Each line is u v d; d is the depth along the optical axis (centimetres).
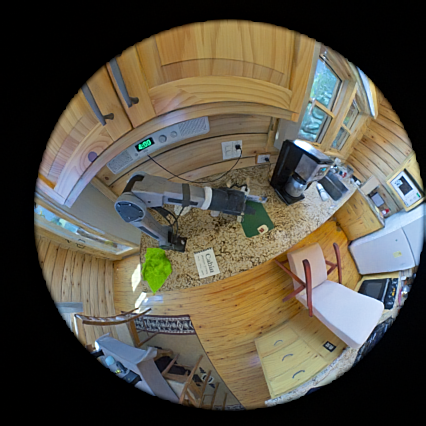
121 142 9.0
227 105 12.3
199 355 41.7
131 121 6.7
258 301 89.7
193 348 48.4
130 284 91.5
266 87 8.2
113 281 84.8
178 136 17.7
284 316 72.1
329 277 86.3
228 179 66.5
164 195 14.4
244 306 87.6
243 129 39.9
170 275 37.4
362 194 65.4
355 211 86.1
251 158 60.5
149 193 12.1
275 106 12.3
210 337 62.2
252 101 11.1
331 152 71.3
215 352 47.2
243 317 79.0
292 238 44.7
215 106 12.0
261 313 79.8
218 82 6.9
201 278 37.4
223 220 52.8
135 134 9.8
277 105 12.0
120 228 44.8
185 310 83.3
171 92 6.2
